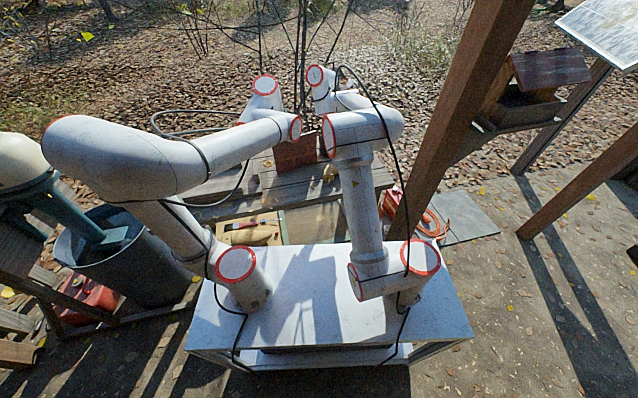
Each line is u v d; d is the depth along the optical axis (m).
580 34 1.580
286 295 0.819
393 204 1.773
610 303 1.489
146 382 1.251
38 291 1.009
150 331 1.413
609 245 1.761
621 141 1.193
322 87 0.923
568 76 0.657
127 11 5.908
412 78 4.050
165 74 4.277
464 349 1.334
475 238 1.811
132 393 1.222
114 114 3.258
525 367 1.276
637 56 1.206
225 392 1.221
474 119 0.771
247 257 0.685
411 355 1.150
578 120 3.181
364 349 1.207
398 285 0.660
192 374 1.272
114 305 1.491
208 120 3.314
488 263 1.677
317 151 1.251
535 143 2.059
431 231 1.837
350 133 0.589
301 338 0.732
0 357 1.156
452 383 1.234
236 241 1.375
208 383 1.246
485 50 0.580
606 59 1.337
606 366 1.275
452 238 1.806
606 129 2.897
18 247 0.931
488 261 1.687
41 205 0.944
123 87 4.018
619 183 2.187
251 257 0.685
